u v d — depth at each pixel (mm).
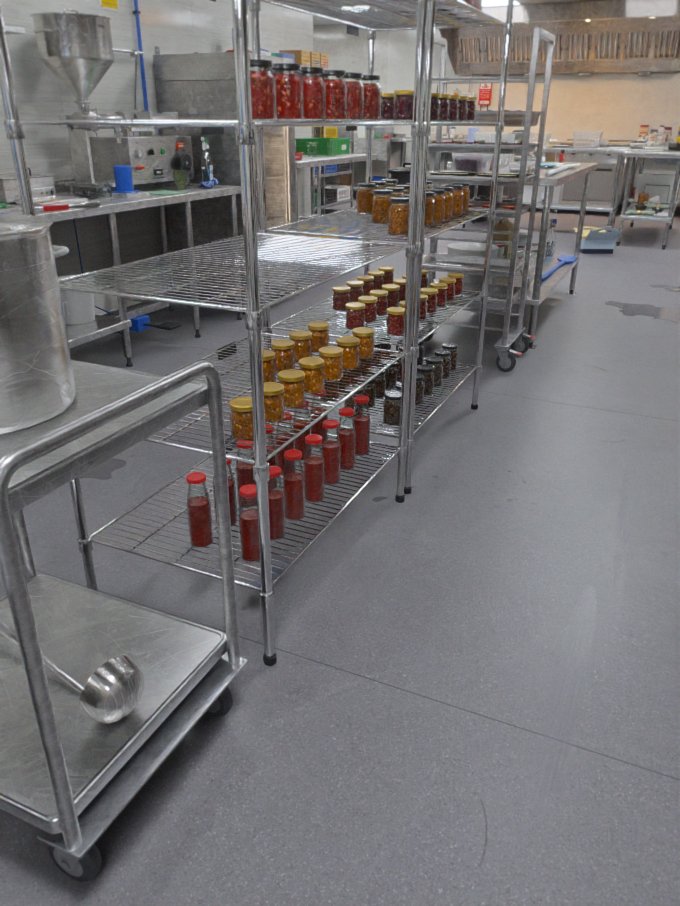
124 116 3760
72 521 2276
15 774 1172
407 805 1344
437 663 1695
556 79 10016
